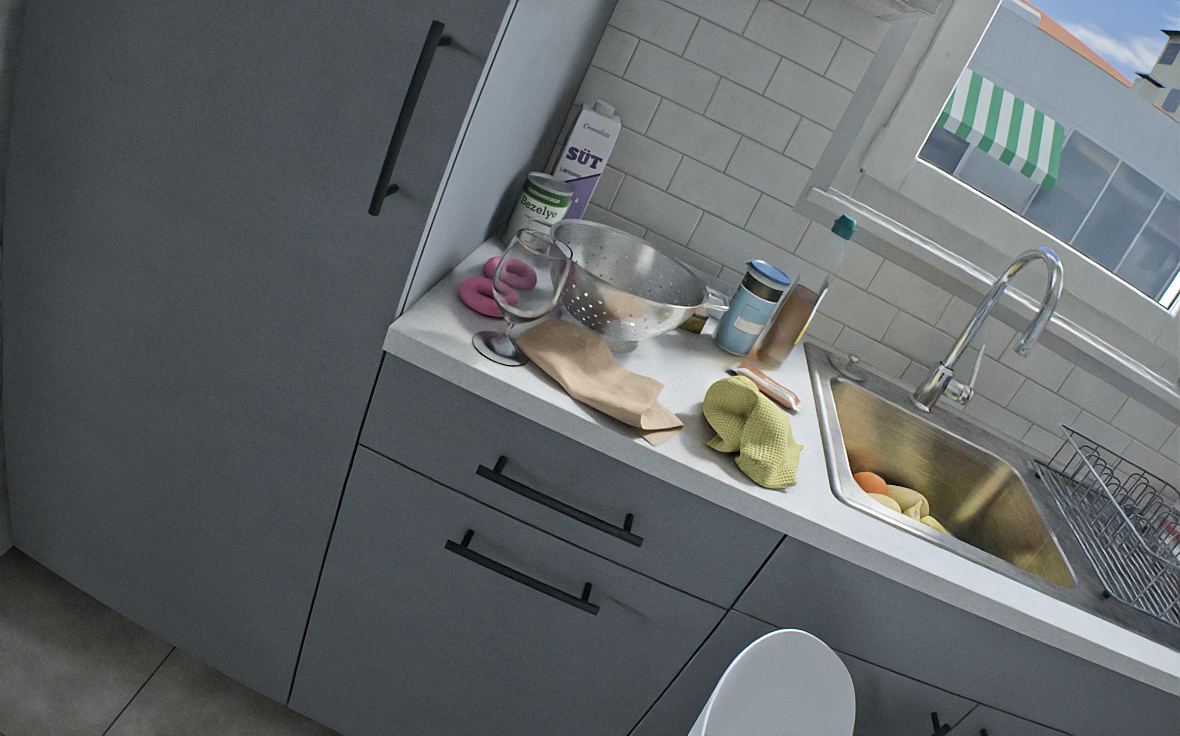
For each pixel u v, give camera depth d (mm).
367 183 748
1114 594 937
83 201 811
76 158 788
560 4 829
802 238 1294
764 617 900
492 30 667
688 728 1008
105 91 747
